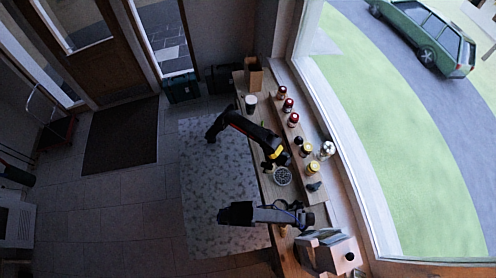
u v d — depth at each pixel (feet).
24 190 5.082
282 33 4.447
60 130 6.254
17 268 3.383
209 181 3.389
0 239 2.687
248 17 5.733
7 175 3.984
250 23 5.975
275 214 1.972
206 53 6.761
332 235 2.222
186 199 3.210
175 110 7.444
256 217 1.840
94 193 5.595
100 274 4.242
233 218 1.930
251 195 3.288
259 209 1.896
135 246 4.887
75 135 6.766
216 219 3.065
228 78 7.097
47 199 5.202
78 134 6.796
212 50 6.705
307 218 2.299
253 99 3.869
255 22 5.823
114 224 5.151
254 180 3.422
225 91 7.750
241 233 2.963
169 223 5.354
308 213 2.386
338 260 1.757
